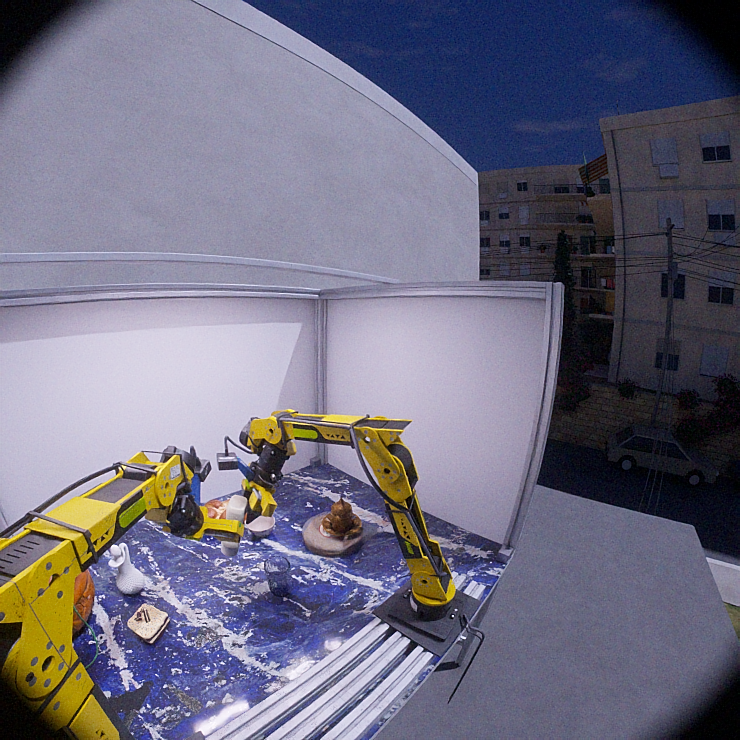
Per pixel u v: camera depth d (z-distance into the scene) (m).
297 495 1.079
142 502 0.261
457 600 0.548
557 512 1.997
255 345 1.053
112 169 0.598
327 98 1.120
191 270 0.897
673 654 0.655
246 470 0.577
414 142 1.672
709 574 0.970
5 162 0.365
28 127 0.377
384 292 0.961
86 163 0.532
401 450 0.509
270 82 0.890
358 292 1.053
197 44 0.622
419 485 1.006
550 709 0.622
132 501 0.244
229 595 0.575
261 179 1.010
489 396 0.799
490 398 0.798
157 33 0.514
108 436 0.687
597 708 0.571
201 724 0.260
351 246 1.435
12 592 0.086
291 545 0.802
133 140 0.614
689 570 1.056
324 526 0.835
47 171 0.455
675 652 0.659
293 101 0.999
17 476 0.465
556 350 0.624
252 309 1.020
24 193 0.426
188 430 0.897
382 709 0.313
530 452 0.691
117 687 0.271
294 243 1.193
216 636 0.449
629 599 1.030
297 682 0.356
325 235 1.305
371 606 0.595
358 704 0.343
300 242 1.214
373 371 1.092
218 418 0.979
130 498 0.241
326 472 1.273
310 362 1.255
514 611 1.168
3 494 0.431
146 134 0.637
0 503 0.420
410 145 1.646
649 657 0.688
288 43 0.870
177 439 0.869
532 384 0.710
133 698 0.264
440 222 2.022
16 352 0.458
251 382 1.062
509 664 0.867
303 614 0.556
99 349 0.647
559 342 0.624
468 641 0.862
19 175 0.402
